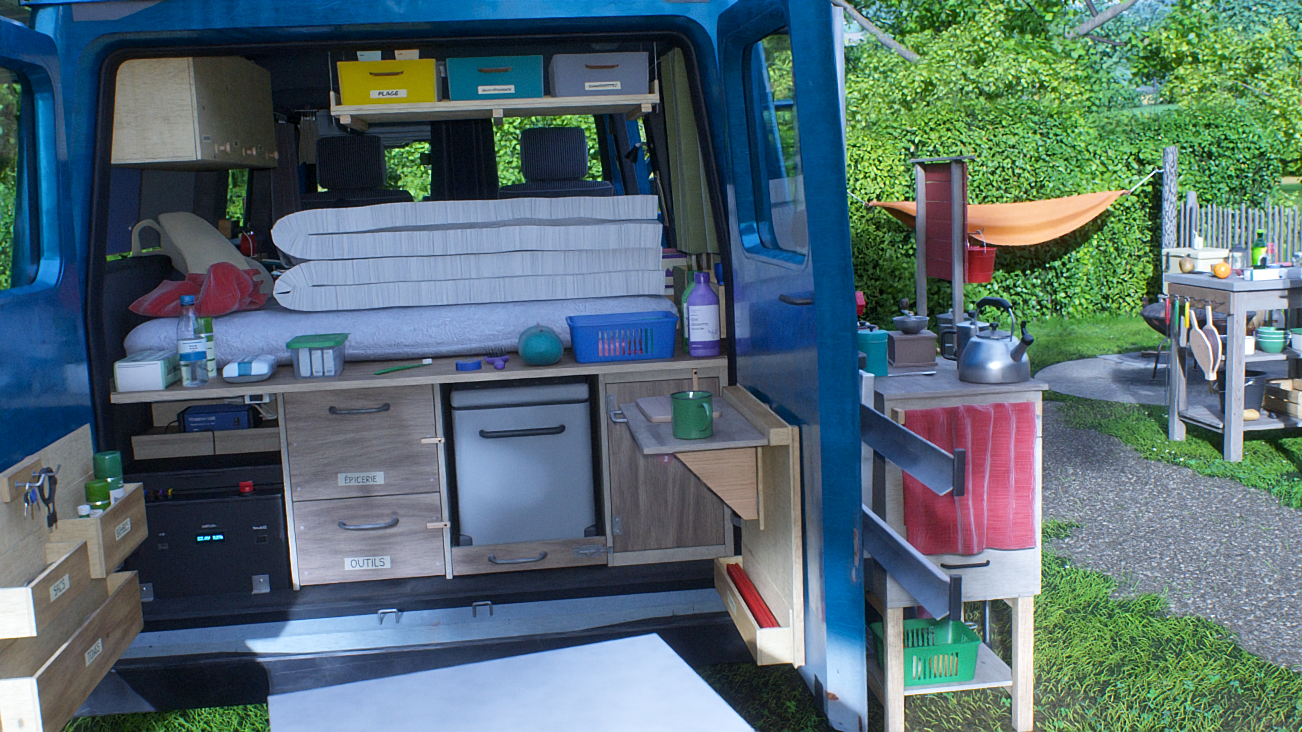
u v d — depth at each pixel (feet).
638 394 10.106
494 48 12.417
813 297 7.000
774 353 8.112
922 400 9.829
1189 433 21.344
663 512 10.267
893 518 9.937
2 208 33.203
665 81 10.441
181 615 9.502
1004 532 9.823
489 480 10.254
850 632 7.156
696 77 9.491
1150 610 12.997
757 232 9.061
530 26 9.234
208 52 9.132
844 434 6.991
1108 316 36.604
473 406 10.196
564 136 17.988
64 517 8.027
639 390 10.102
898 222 35.747
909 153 36.106
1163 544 15.220
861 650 7.098
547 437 10.262
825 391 7.025
